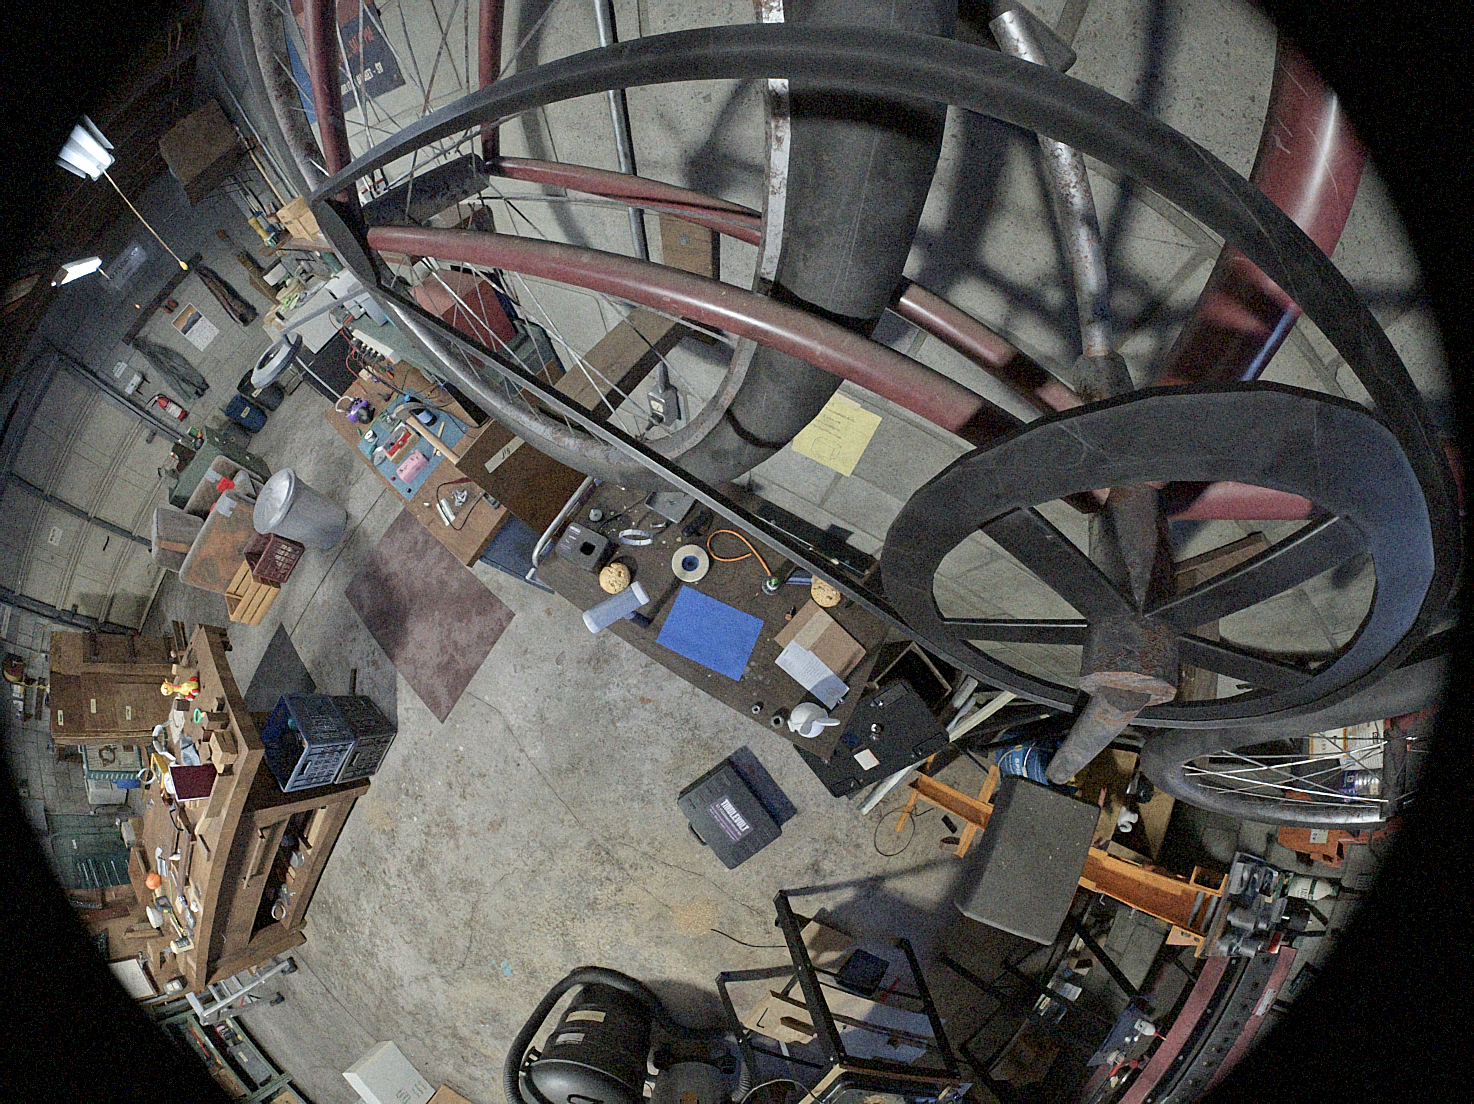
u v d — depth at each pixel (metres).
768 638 0.890
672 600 0.929
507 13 0.199
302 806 0.876
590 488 1.018
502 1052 0.717
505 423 0.412
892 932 1.070
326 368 1.473
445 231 0.118
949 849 1.190
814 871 1.225
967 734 1.363
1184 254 0.142
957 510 0.083
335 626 1.616
